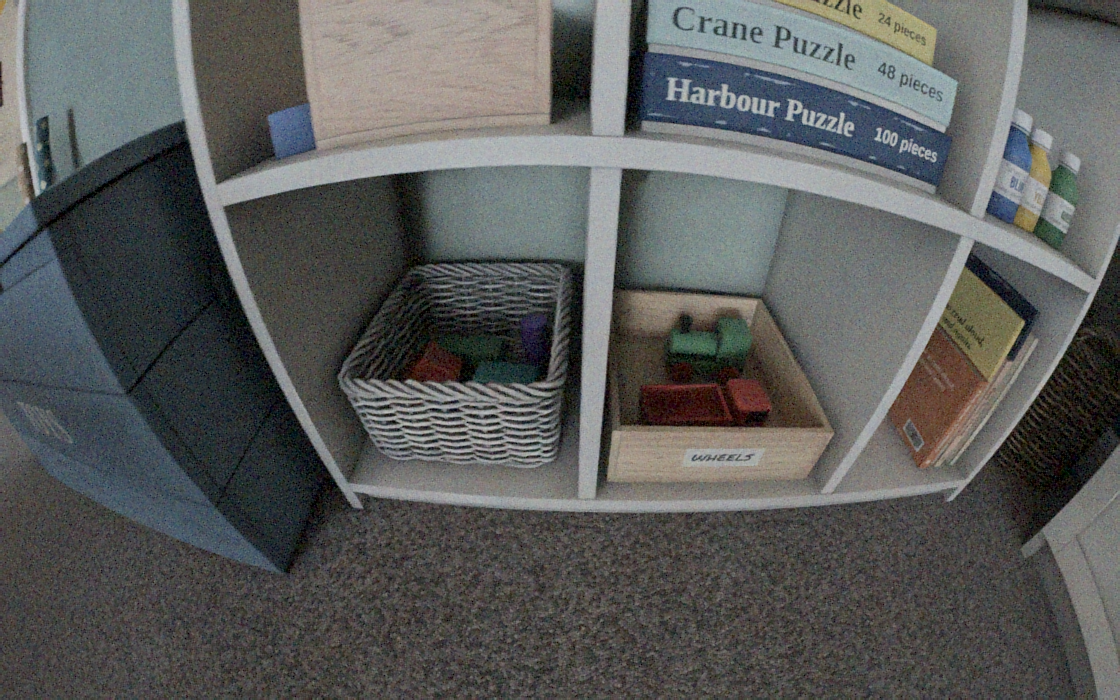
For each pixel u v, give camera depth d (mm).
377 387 394
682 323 549
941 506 482
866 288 366
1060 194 219
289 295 324
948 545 432
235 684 282
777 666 350
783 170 214
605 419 512
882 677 319
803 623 383
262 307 286
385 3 172
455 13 185
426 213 559
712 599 413
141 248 183
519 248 601
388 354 497
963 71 173
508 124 240
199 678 270
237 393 316
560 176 528
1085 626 209
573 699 334
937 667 310
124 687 211
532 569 439
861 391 378
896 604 383
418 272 565
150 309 202
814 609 394
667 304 619
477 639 375
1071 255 248
